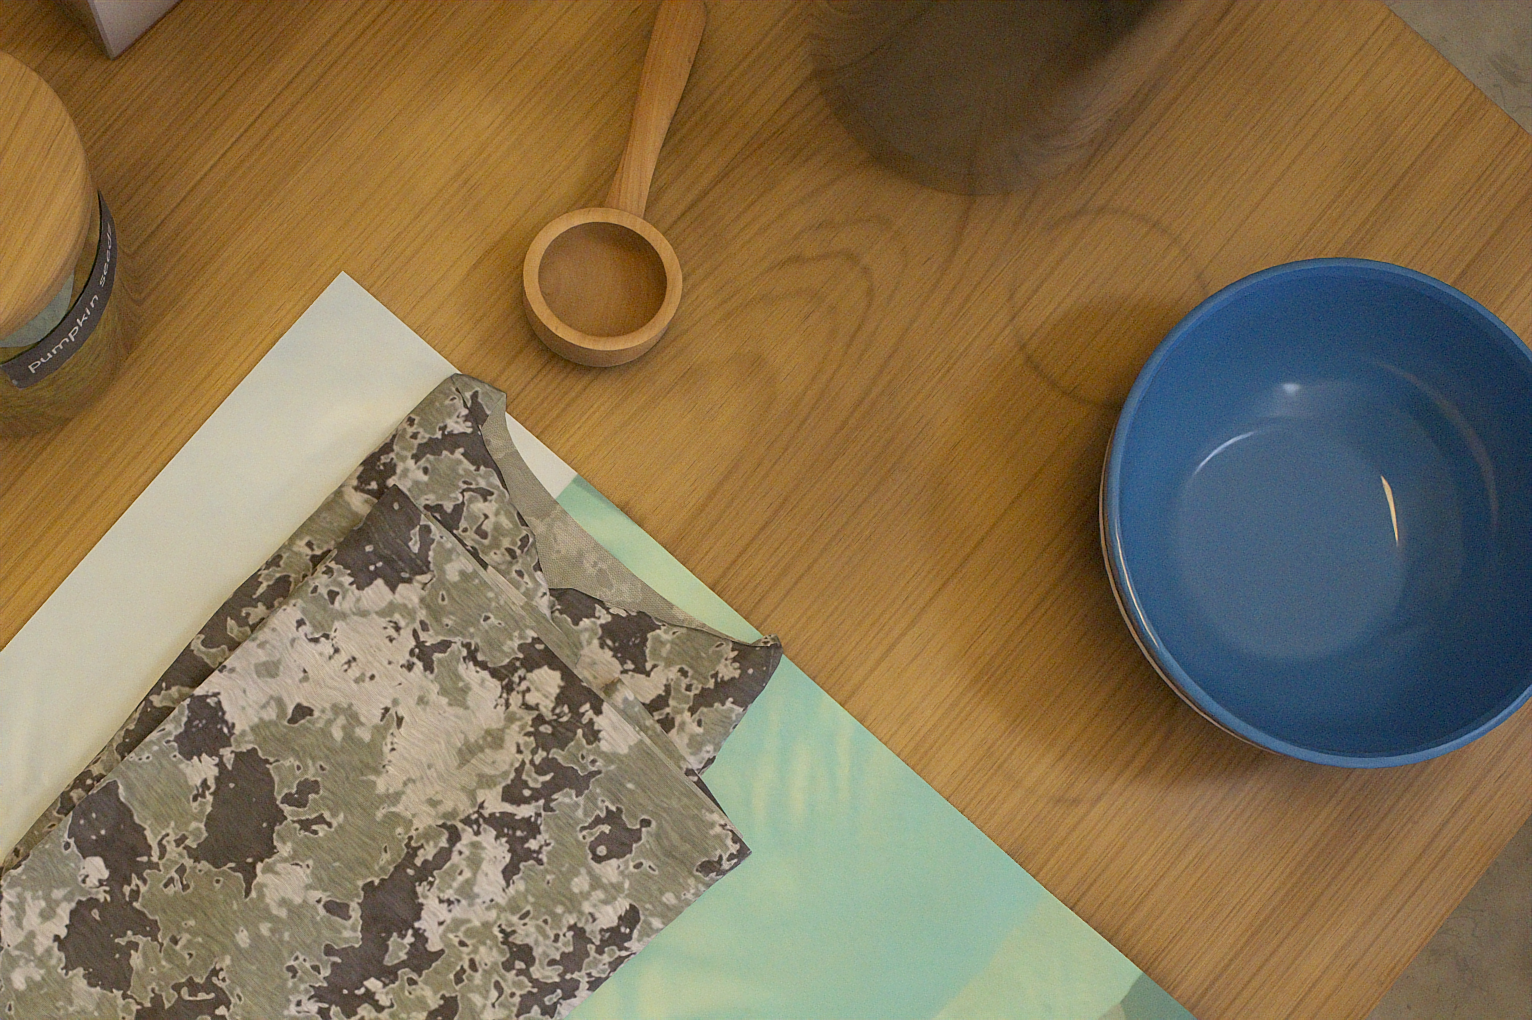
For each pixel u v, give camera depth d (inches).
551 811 25.64
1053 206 26.68
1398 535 26.18
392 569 25.98
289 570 26.09
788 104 26.73
